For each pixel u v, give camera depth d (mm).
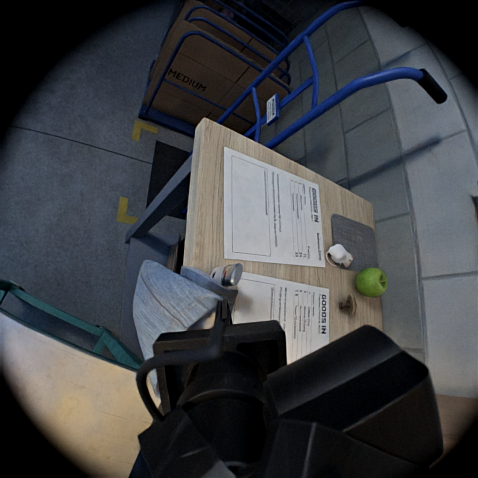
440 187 643
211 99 1237
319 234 587
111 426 289
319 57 1109
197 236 391
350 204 706
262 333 182
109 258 1088
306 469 63
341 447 69
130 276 988
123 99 1225
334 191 664
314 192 603
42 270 915
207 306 291
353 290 643
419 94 707
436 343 600
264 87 1157
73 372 276
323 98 1057
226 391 128
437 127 658
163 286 318
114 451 283
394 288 717
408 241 702
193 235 389
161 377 176
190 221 408
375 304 706
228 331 187
